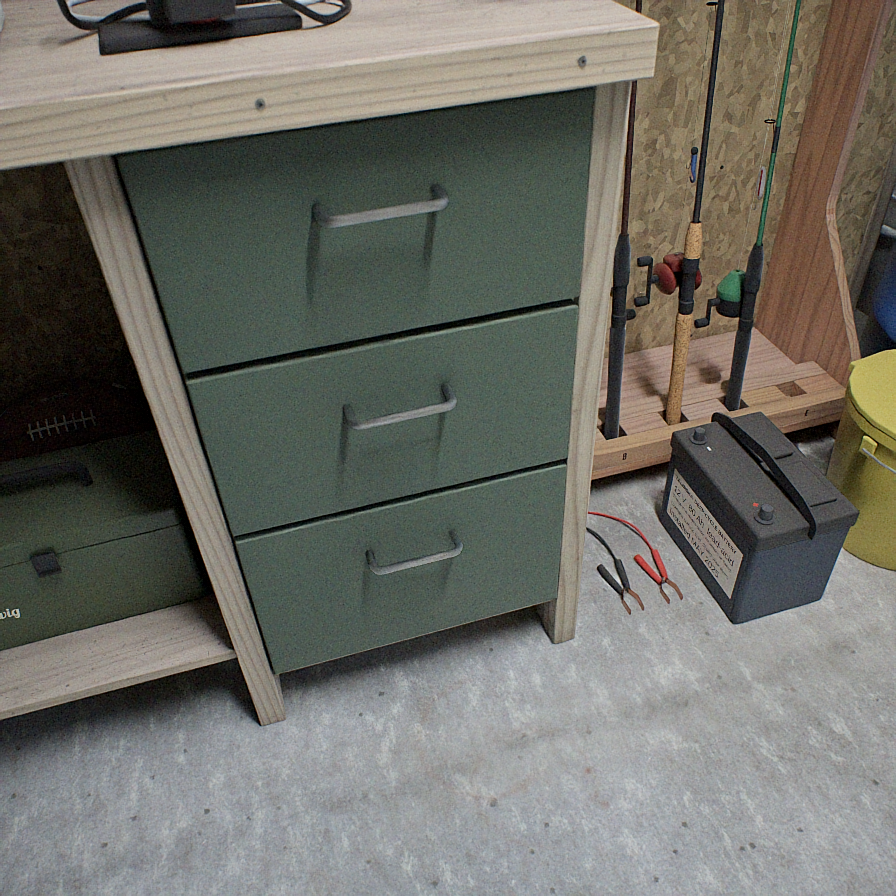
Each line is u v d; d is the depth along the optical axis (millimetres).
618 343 1386
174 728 1206
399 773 1139
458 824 1081
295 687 1251
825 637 1282
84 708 1238
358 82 644
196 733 1198
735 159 1536
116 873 1051
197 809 1111
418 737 1179
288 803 1112
